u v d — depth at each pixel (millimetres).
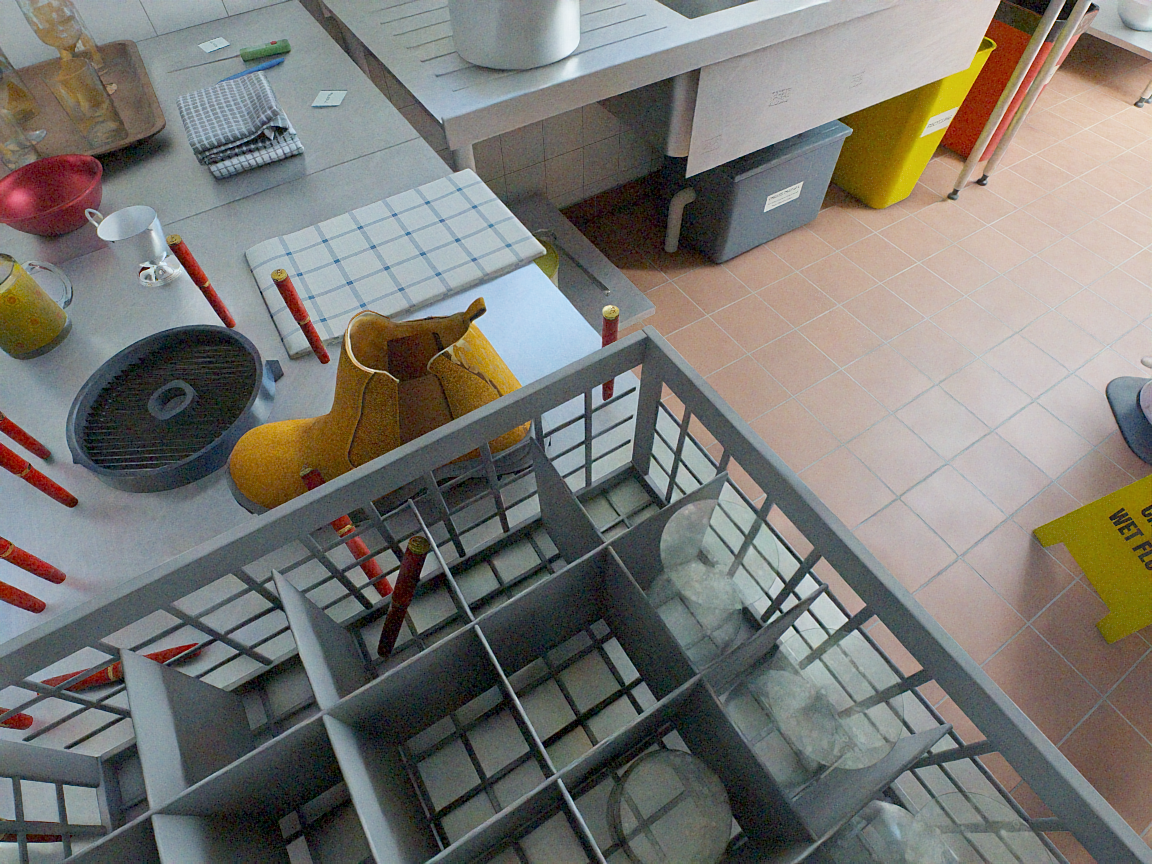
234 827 360
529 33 1011
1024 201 2280
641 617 381
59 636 313
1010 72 2142
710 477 582
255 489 507
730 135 1351
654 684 439
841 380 1791
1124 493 1297
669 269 2086
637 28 1156
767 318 1943
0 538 470
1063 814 271
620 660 487
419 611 513
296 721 465
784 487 356
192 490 586
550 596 385
